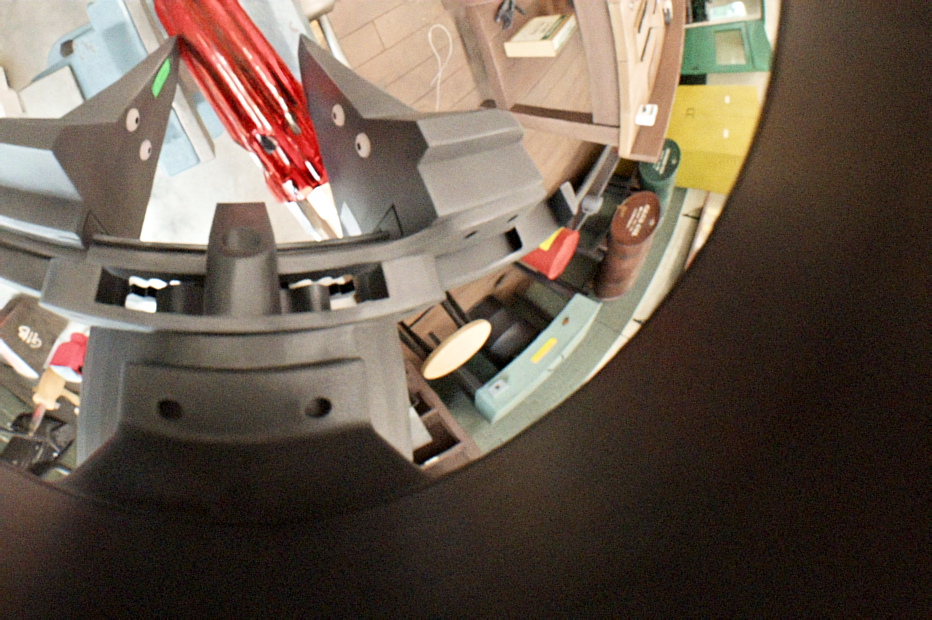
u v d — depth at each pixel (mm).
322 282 288
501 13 1068
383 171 63
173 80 115
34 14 287
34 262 51
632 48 432
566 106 1343
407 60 1258
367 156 70
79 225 52
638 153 367
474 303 1192
